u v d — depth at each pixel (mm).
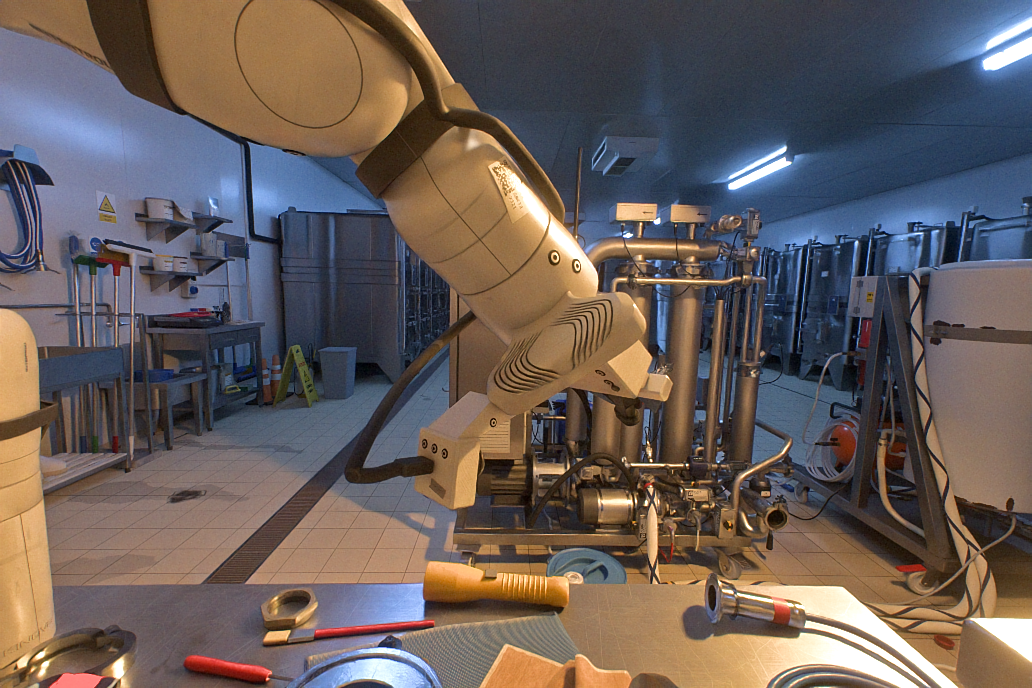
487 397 251
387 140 205
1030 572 1828
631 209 2053
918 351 1990
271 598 504
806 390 6119
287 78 145
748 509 2106
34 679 416
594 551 1544
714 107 4308
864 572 2050
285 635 462
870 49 3281
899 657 453
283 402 4742
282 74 145
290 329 5618
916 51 3300
